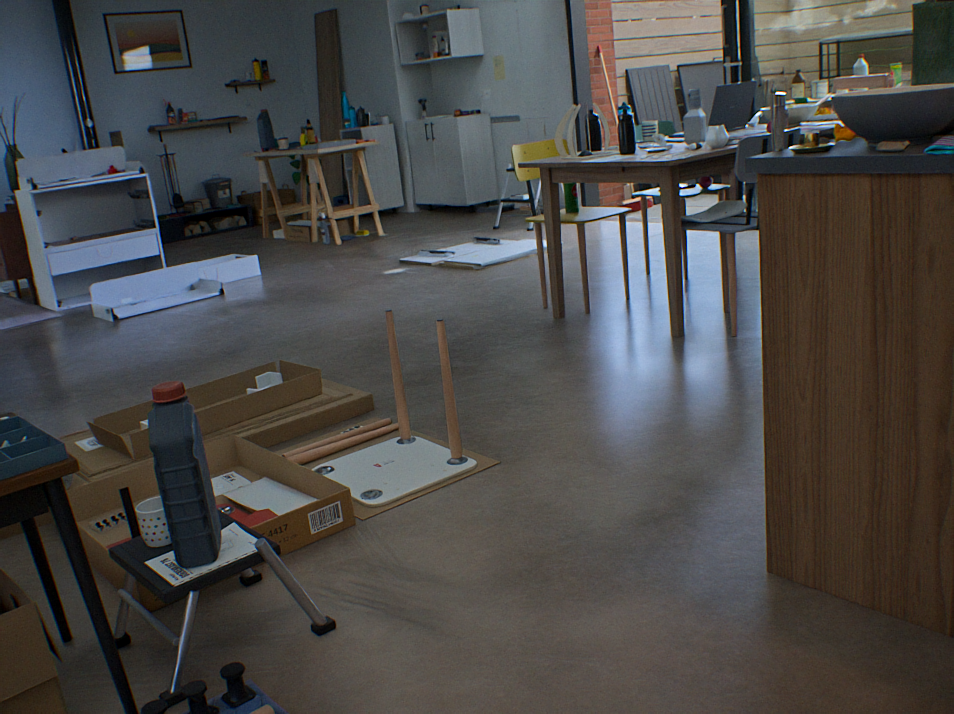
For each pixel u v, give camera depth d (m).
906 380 1.710
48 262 6.142
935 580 1.768
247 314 5.413
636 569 2.157
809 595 1.971
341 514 2.515
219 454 3.021
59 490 1.661
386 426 3.209
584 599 2.058
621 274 5.340
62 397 4.127
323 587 2.236
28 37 8.469
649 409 3.167
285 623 2.096
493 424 3.194
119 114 9.093
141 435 3.005
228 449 3.038
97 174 6.452
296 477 2.758
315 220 7.942
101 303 5.894
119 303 5.970
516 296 5.085
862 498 1.846
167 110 9.300
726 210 4.096
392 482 2.765
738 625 1.896
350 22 9.294
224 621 2.133
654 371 3.559
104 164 6.565
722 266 4.219
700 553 2.195
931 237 1.606
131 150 9.220
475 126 8.598
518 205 8.732
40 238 6.079
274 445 3.231
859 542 1.877
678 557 2.188
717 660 1.792
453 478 2.775
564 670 1.816
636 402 3.248
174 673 1.843
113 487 2.812
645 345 3.909
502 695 1.762
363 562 2.337
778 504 2.009
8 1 8.317
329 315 5.143
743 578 2.067
